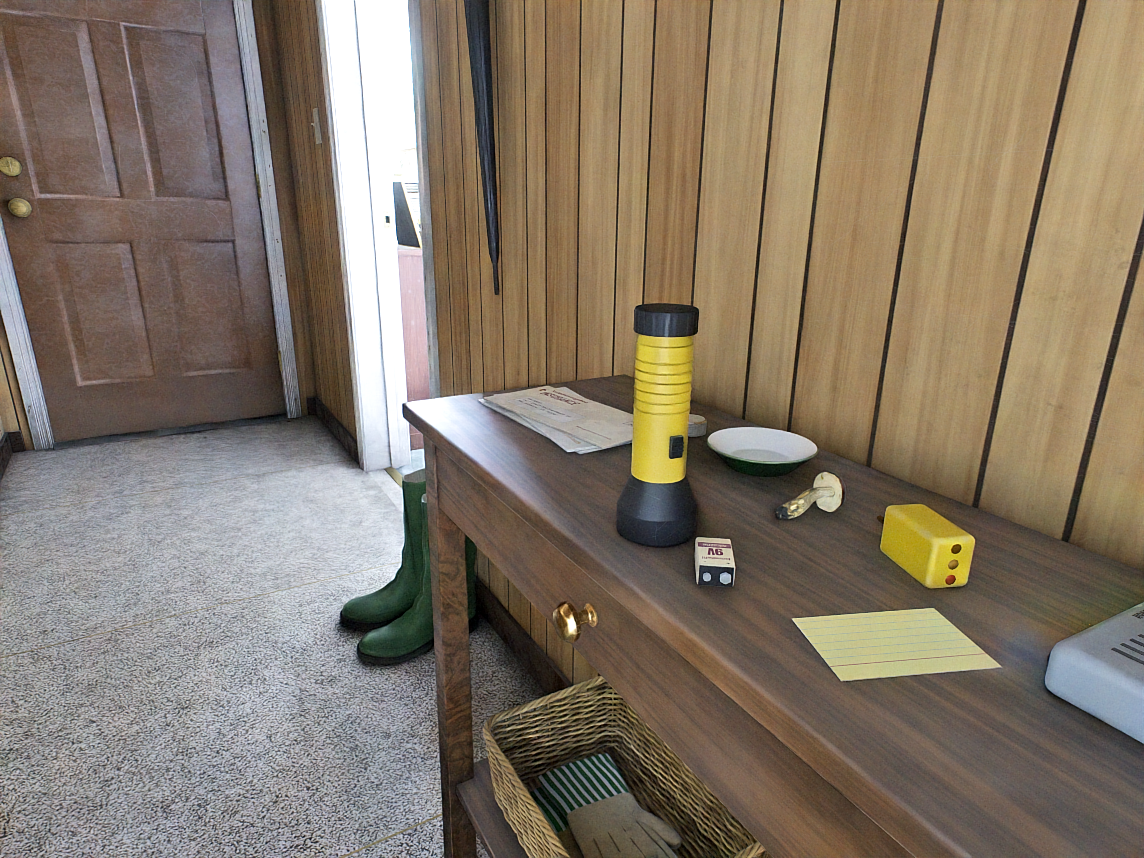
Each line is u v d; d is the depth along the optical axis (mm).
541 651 1582
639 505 577
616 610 589
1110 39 539
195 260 3081
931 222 673
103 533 2287
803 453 744
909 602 507
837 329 780
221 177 3053
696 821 1015
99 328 2984
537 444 809
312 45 2532
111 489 2612
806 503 631
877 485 708
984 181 627
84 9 2703
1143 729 376
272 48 3012
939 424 694
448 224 1701
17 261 2801
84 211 2856
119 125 2838
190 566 2095
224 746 1432
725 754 490
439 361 1898
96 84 2781
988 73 613
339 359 2933
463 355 1743
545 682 1571
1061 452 606
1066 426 599
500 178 1429
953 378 676
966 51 626
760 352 883
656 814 1054
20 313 2839
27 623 1826
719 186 903
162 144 2921
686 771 1025
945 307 672
